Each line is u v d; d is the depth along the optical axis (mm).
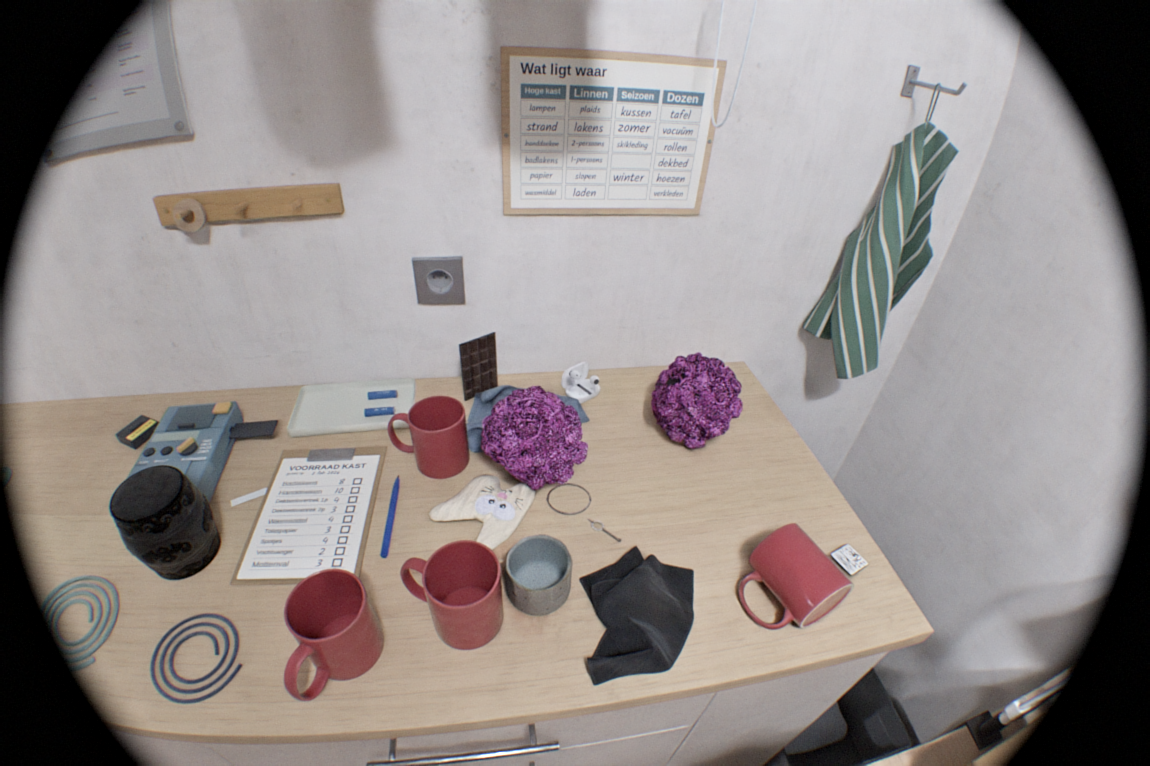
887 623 581
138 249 700
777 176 805
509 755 522
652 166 759
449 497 713
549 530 677
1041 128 703
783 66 698
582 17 626
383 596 586
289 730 456
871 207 865
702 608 596
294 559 609
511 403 680
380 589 593
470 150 709
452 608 482
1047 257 736
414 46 615
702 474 774
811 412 1174
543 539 589
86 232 664
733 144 762
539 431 653
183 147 630
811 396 1140
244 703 470
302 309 813
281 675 499
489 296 856
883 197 790
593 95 684
